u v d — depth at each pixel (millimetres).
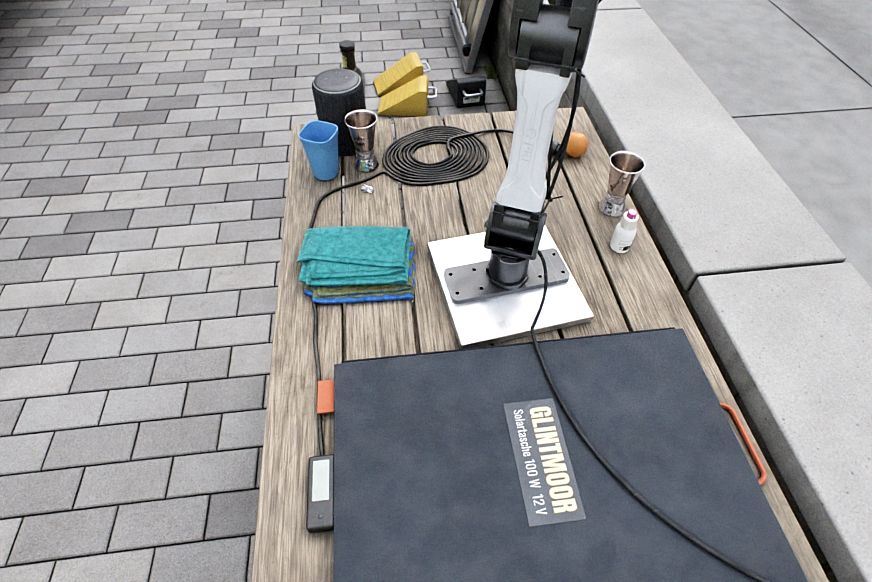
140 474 1238
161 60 2442
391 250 891
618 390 744
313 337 815
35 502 1196
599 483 661
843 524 657
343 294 859
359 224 978
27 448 1276
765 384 780
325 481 662
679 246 963
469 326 814
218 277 1621
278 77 2361
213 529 1164
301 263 916
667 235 1001
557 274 870
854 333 840
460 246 921
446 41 2586
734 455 686
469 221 986
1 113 2159
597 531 625
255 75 2367
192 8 2786
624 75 1334
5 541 1145
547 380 753
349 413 718
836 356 812
